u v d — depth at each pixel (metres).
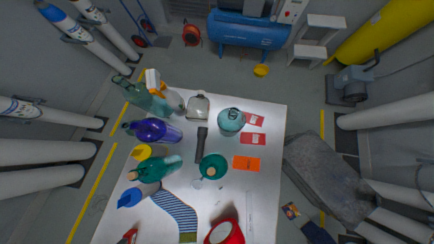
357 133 1.404
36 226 1.127
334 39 1.522
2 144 0.763
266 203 0.422
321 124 1.439
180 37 1.807
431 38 1.010
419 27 0.988
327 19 1.246
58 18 0.907
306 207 1.192
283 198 1.213
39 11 0.865
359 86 1.287
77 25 1.007
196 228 0.398
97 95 1.420
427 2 0.848
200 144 0.445
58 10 0.895
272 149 0.476
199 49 1.745
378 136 1.211
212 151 0.471
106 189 1.220
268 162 0.461
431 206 0.722
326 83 1.548
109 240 0.388
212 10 1.218
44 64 0.991
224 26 1.243
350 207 0.895
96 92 1.409
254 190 0.434
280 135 0.492
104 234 0.393
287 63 1.627
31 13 0.881
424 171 0.895
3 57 0.815
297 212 1.148
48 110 0.959
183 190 0.431
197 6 1.463
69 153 1.085
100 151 1.325
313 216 1.171
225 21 1.206
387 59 1.284
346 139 1.386
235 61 1.691
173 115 0.512
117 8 1.425
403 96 1.098
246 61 1.693
